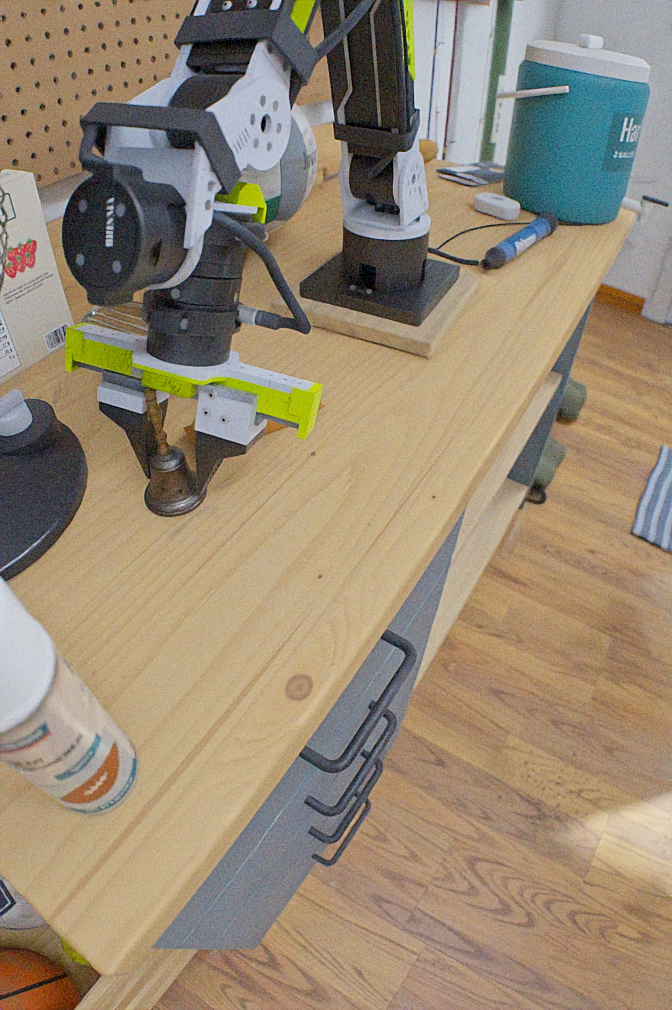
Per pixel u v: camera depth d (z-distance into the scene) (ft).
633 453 5.815
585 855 3.173
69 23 1.623
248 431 1.195
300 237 2.556
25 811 0.883
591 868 3.110
